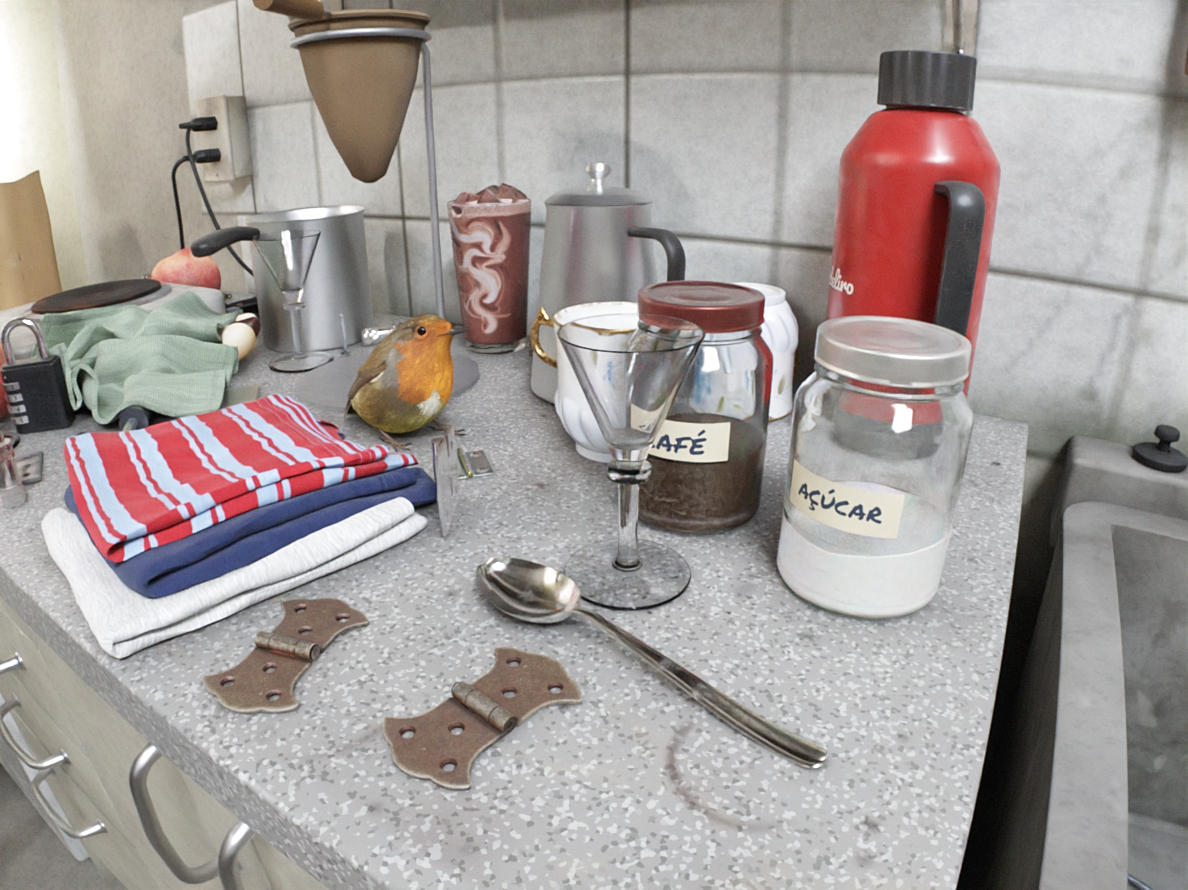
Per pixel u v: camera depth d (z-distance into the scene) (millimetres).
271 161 952
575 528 434
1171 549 464
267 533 390
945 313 436
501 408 614
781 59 582
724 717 287
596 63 669
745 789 258
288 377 698
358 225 768
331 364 713
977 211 409
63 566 368
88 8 1087
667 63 634
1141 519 485
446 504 427
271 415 527
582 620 354
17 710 838
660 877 225
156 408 576
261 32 882
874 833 236
